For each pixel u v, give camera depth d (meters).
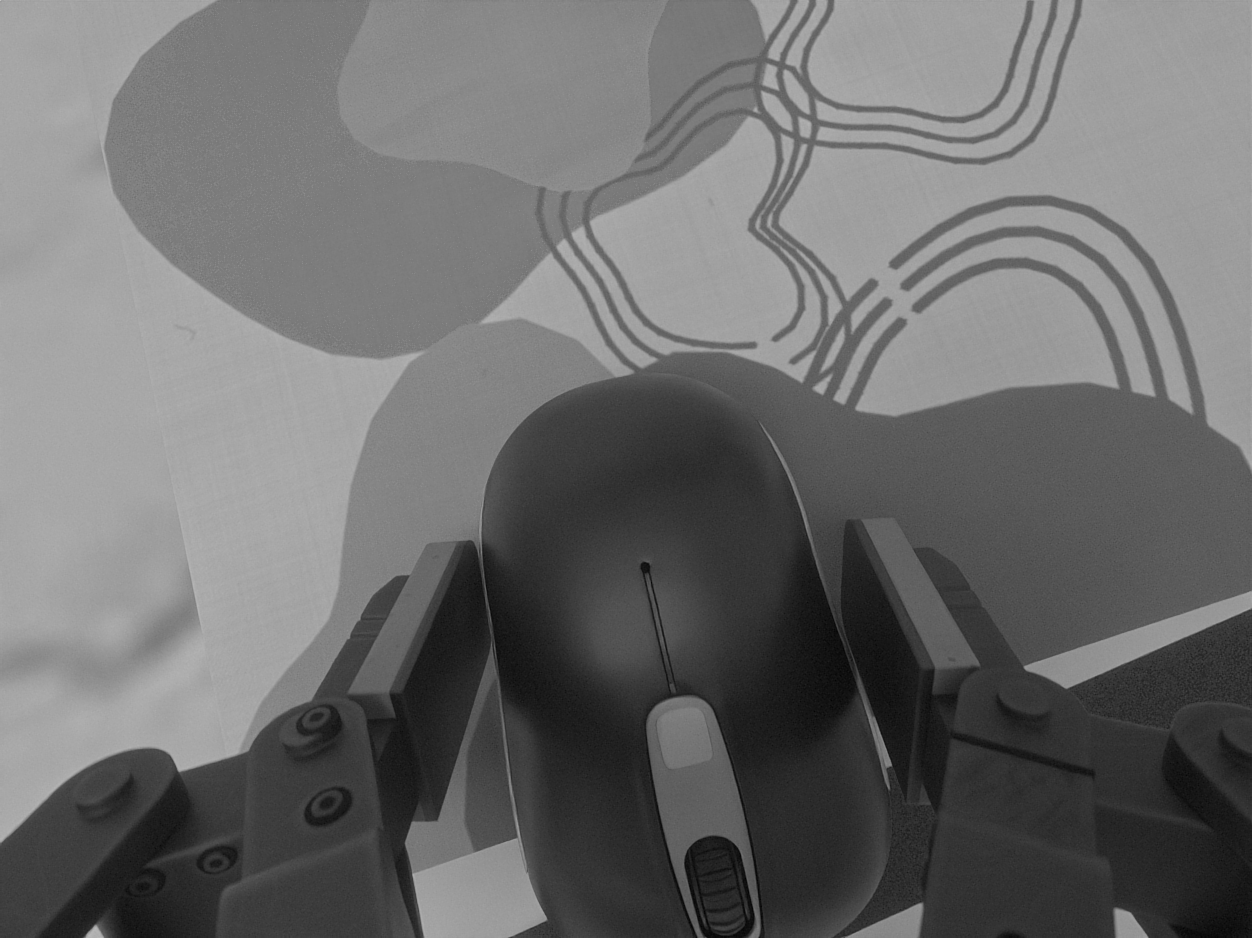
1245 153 0.148
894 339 0.144
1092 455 0.138
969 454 0.139
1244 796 0.066
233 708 0.137
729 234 0.150
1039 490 0.138
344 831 0.070
